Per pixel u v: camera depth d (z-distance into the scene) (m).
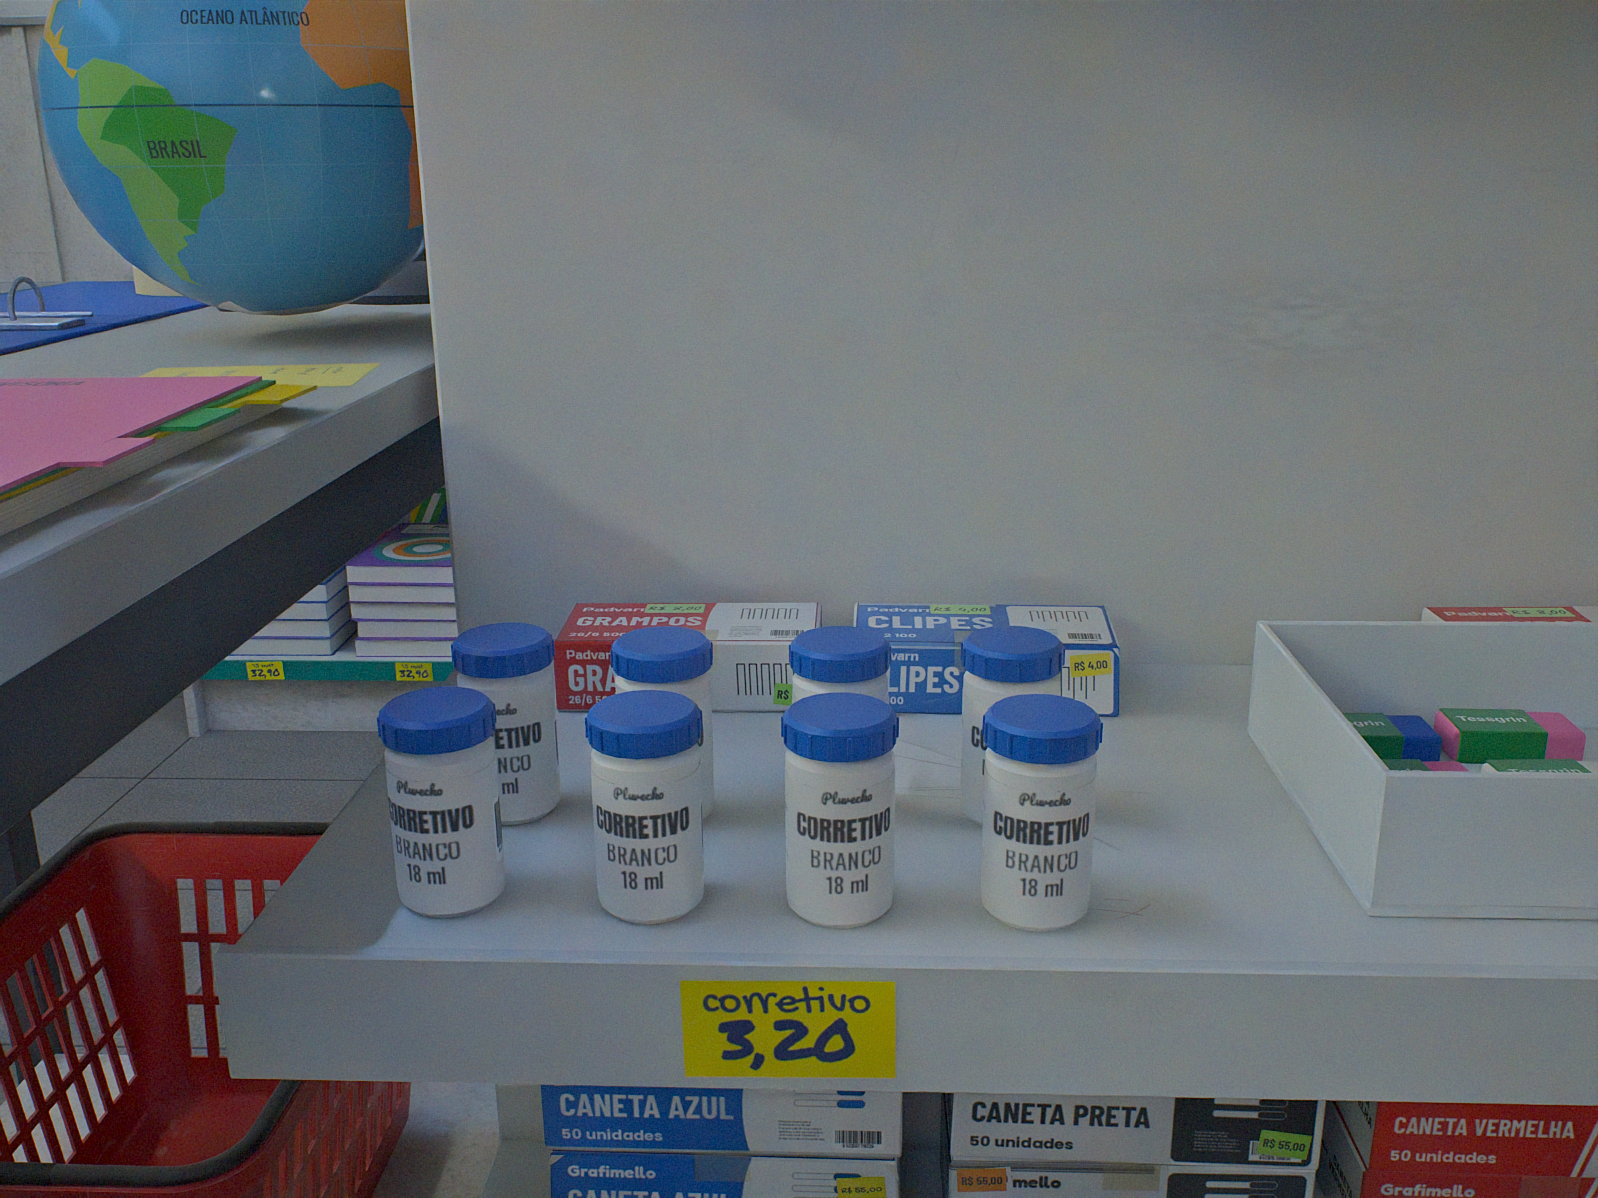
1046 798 0.397
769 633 0.578
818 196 0.577
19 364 0.687
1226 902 0.428
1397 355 0.585
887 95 0.565
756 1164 0.630
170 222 0.692
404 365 0.671
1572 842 0.408
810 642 0.466
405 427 0.634
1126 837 0.469
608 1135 0.629
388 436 0.612
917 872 0.447
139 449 0.422
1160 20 0.553
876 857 0.409
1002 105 0.564
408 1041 0.403
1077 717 0.402
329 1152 0.973
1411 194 0.567
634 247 0.587
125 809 2.092
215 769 2.226
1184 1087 0.396
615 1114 0.626
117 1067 1.164
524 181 0.581
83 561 0.373
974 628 0.581
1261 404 0.594
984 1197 0.627
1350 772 0.433
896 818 0.484
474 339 0.601
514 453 0.614
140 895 1.188
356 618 2.313
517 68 0.568
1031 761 0.394
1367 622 0.534
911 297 0.587
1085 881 0.411
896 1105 0.618
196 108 0.662
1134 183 0.570
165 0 0.657
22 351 0.734
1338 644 0.536
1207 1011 0.389
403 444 0.701
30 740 0.388
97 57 0.665
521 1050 0.402
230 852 1.179
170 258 0.712
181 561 0.427
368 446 0.587
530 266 0.591
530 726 0.471
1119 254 0.579
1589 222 0.567
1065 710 0.407
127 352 0.726
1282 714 0.504
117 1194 0.775
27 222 2.521
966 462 0.606
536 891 0.438
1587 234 0.568
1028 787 0.397
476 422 0.611
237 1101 1.212
